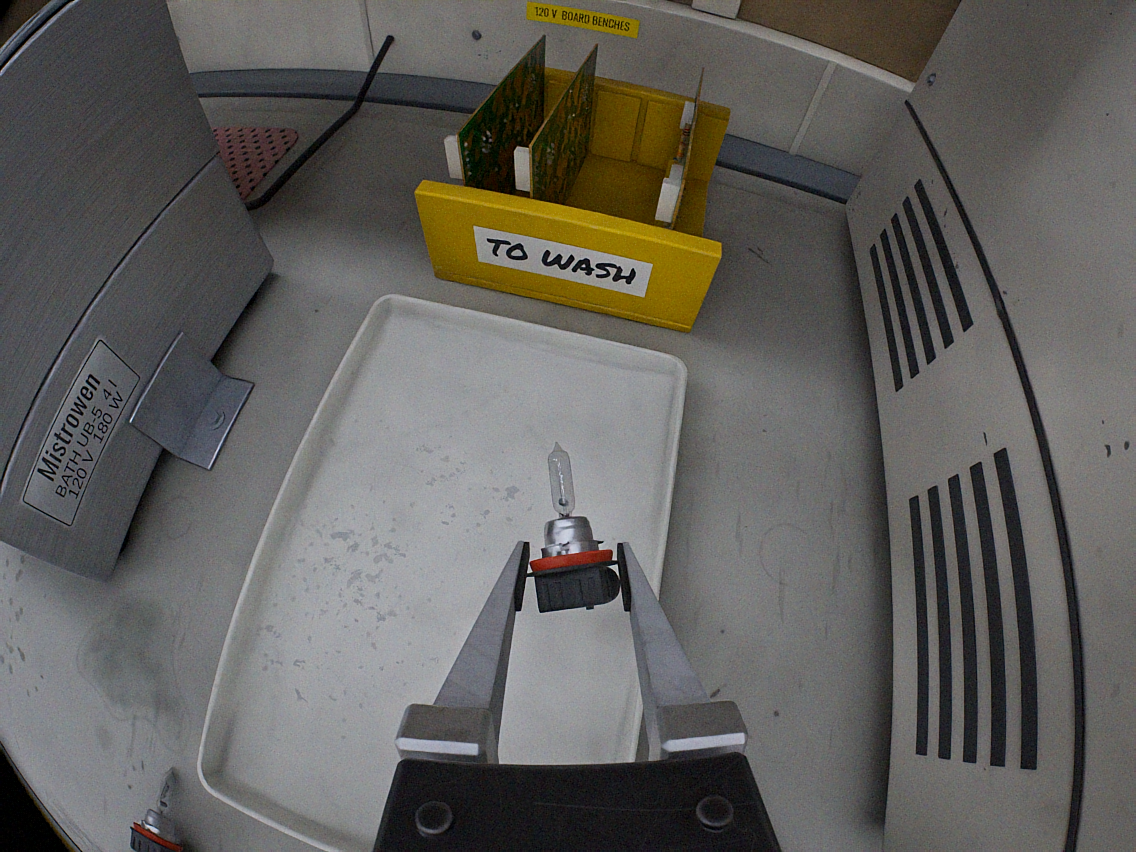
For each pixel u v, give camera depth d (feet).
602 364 0.961
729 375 1.026
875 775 0.652
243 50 1.289
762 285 1.189
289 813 0.448
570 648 0.689
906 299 0.926
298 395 0.815
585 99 1.060
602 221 0.845
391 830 0.166
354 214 1.073
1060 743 0.347
